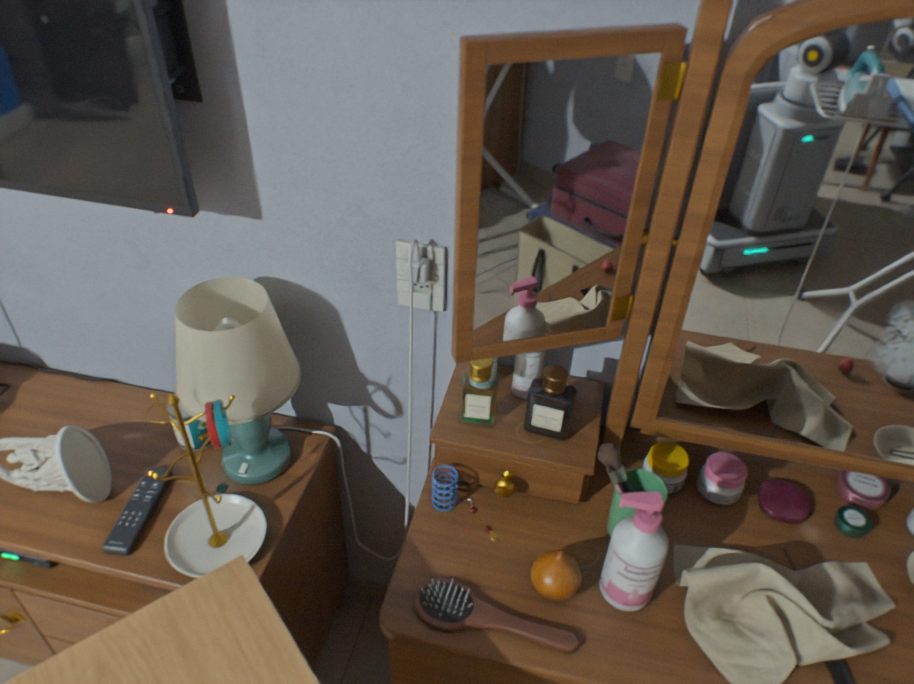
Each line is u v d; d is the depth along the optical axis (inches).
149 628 31.38
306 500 52.85
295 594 54.04
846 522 42.14
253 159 42.64
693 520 42.89
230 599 32.49
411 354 46.67
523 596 38.94
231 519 48.57
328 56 37.57
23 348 59.53
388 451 56.62
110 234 49.17
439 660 38.35
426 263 42.98
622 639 37.23
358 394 53.31
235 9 37.18
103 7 34.15
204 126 42.02
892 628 37.99
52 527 48.03
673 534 42.12
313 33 36.99
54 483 48.36
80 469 47.41
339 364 51.80
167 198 40.45
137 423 55.19
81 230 49.58
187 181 39.67
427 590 38.39
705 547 40.83
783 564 40.76
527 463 41.83
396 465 57.48
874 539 42.15
